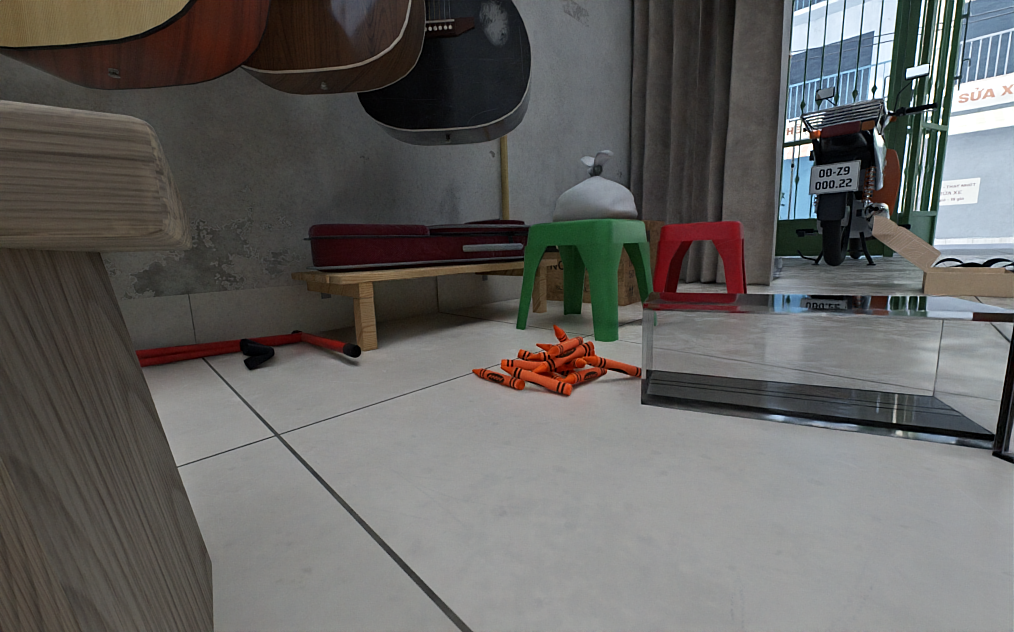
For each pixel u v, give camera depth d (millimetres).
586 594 220
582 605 213
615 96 1813
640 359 656
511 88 849
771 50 1502
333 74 695
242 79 826
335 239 790
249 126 842
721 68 1605
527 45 839
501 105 854
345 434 423
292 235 918
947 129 3254
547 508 293
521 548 255
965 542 247
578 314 1095
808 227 3612
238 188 837
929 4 2966
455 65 852
